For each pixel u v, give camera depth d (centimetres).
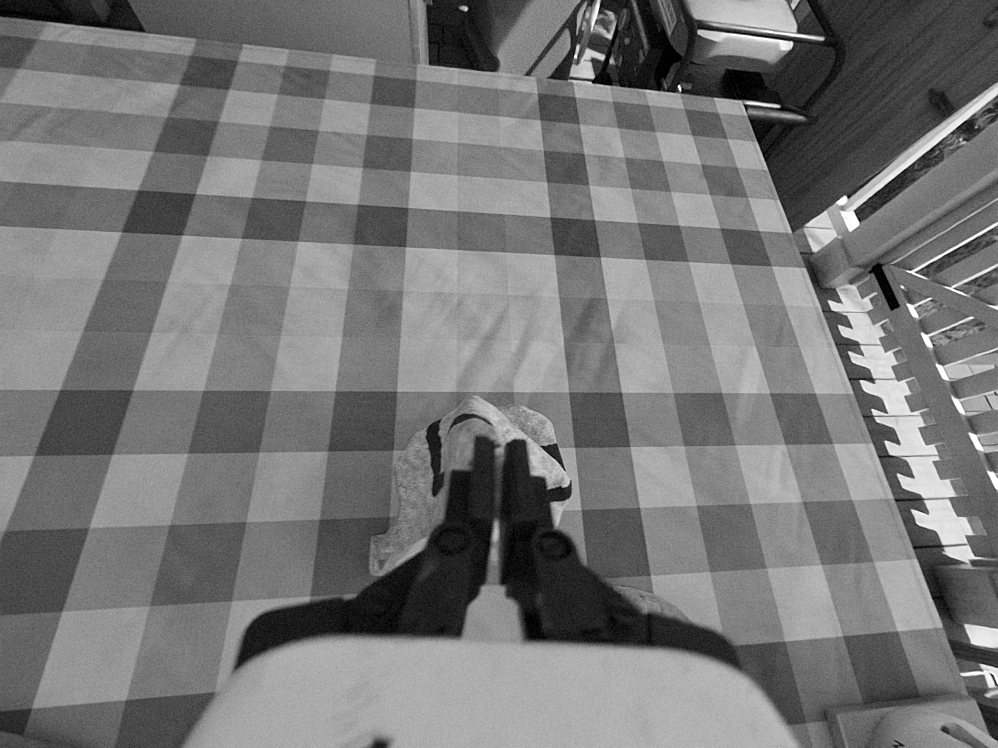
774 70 128.5
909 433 138.4
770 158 168.4
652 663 7.5
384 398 43.5
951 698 38.7
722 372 50.4
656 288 54.0
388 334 46.4
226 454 39.4
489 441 14.2
